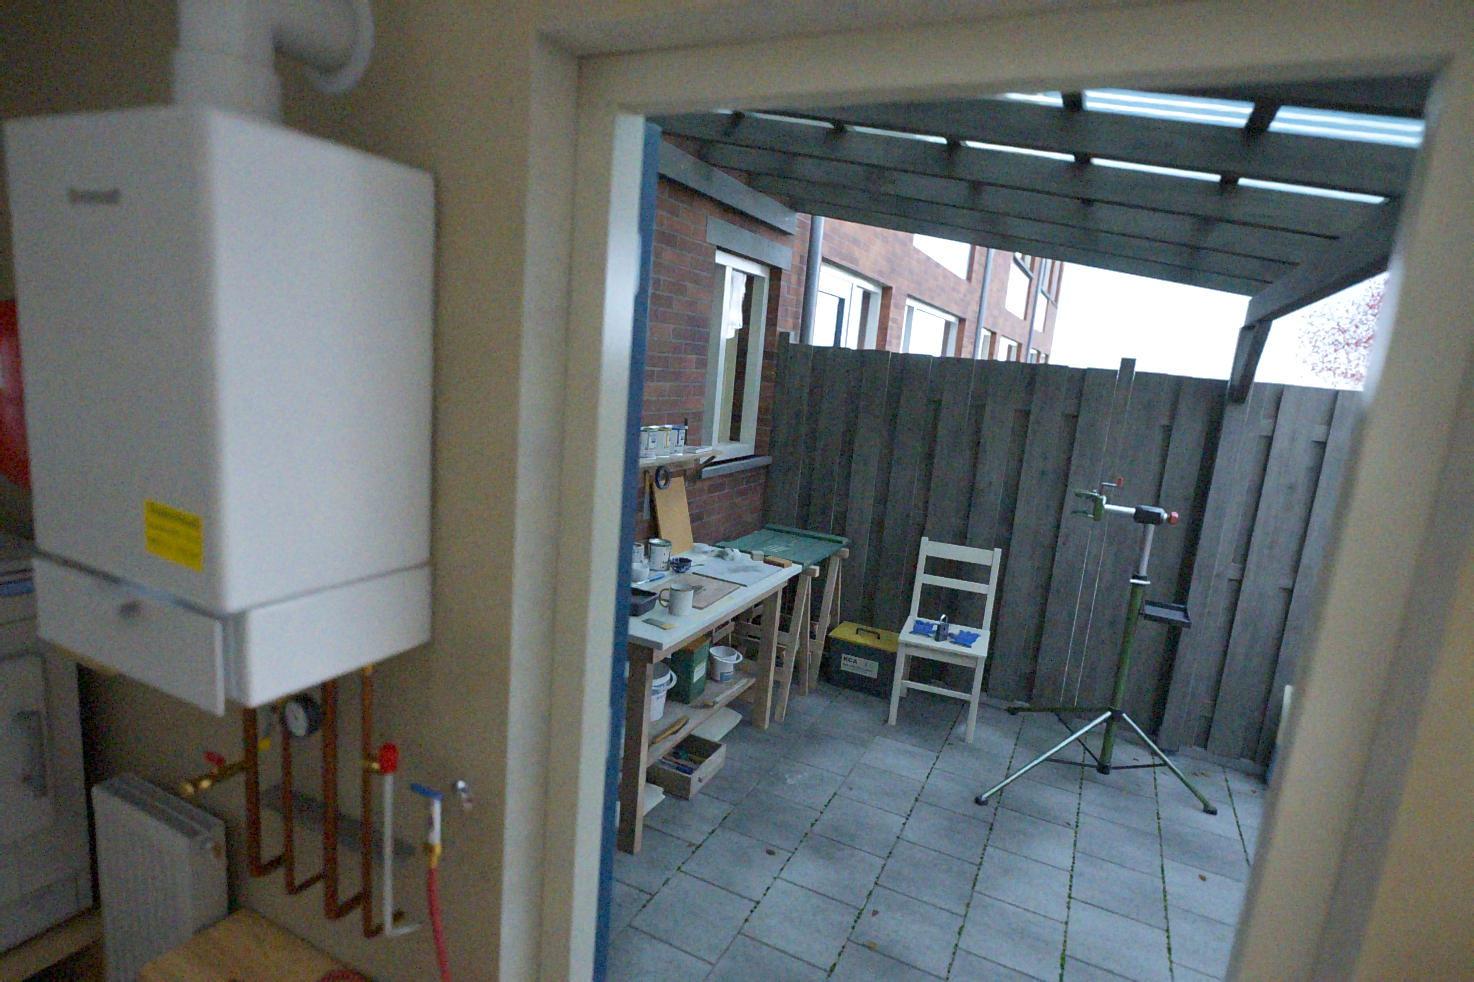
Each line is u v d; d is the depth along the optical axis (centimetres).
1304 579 346.7
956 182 290.1
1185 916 261.2
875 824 297.7
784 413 444.6
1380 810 76.7
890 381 419.3
